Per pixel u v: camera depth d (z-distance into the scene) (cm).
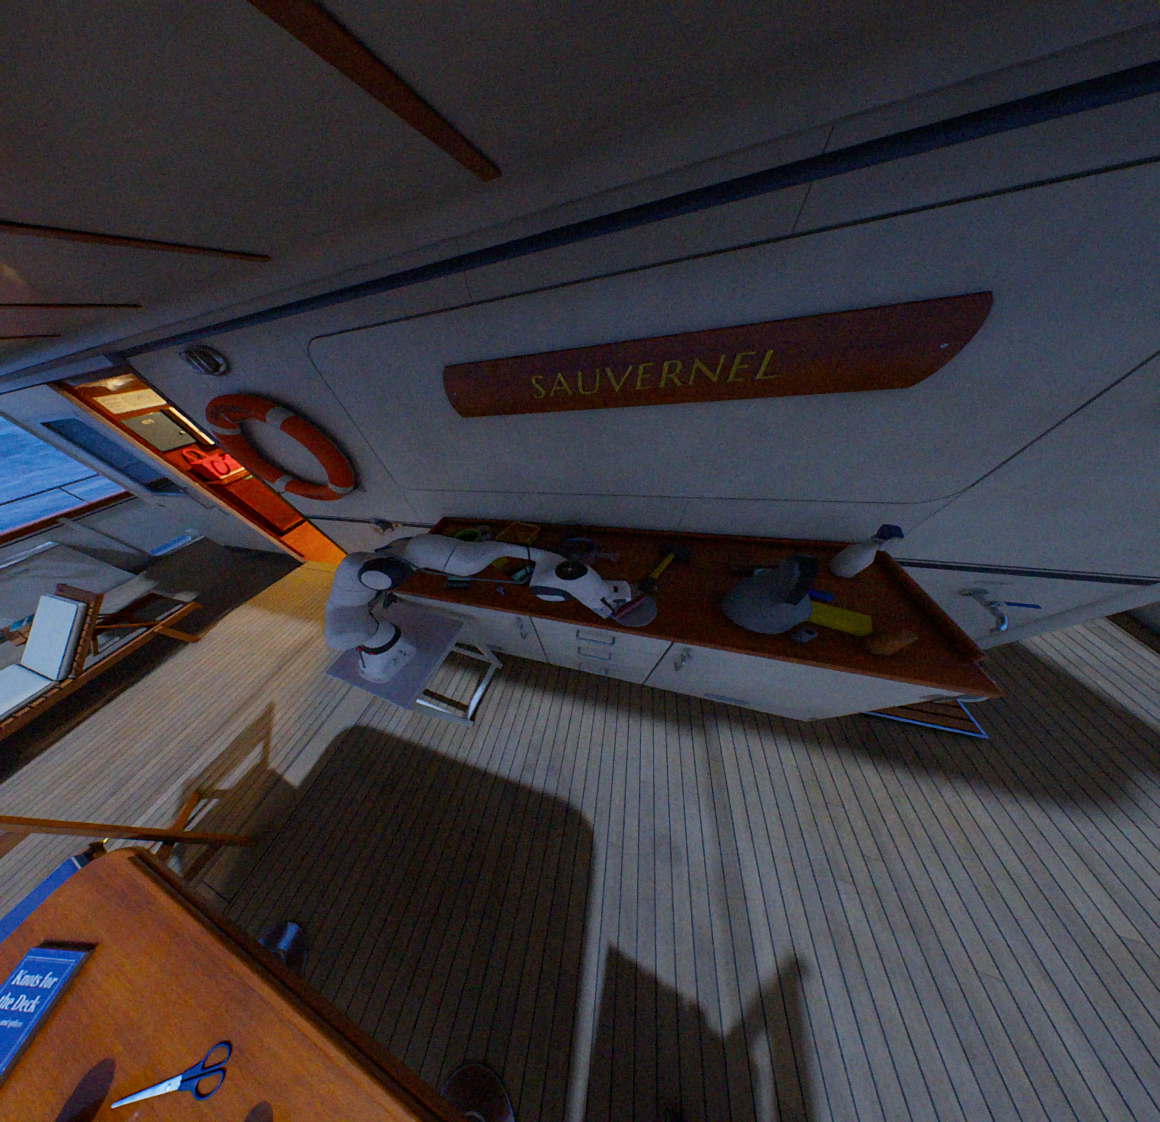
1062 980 73.6
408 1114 41.7
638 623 82.6
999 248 46.3
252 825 121.4
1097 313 48.8
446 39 27.4
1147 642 130.0
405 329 80.5
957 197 44.0
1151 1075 64.1
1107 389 55.7
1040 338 52.5
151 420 246.9
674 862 97.8
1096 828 91.6
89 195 39.9
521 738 133.6
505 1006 81.1
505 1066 74.5
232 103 30.1
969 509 80.3
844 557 88.7
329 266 72.8
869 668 69.5
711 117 43.0
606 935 88.2
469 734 137.9
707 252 54.9
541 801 115.0
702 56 34.3
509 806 115.1
